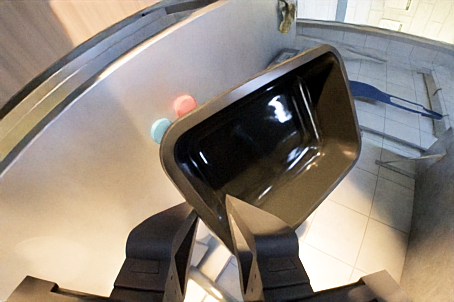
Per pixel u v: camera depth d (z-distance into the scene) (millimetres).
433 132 674
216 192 155
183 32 229
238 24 318
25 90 540
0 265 115
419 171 558
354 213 581
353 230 548
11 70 99
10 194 119
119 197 241
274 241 66
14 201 123
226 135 157
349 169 171
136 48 198
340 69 144
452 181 364
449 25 1318
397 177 609
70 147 162
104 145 197
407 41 1007
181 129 93
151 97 231
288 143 190
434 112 685
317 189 165
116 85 184
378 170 649
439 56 916
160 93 241
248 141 167
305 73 167
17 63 101
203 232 497
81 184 185
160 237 63
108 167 211
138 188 267
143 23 680
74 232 190
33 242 146
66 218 177
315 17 2328
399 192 574
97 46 569
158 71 224
